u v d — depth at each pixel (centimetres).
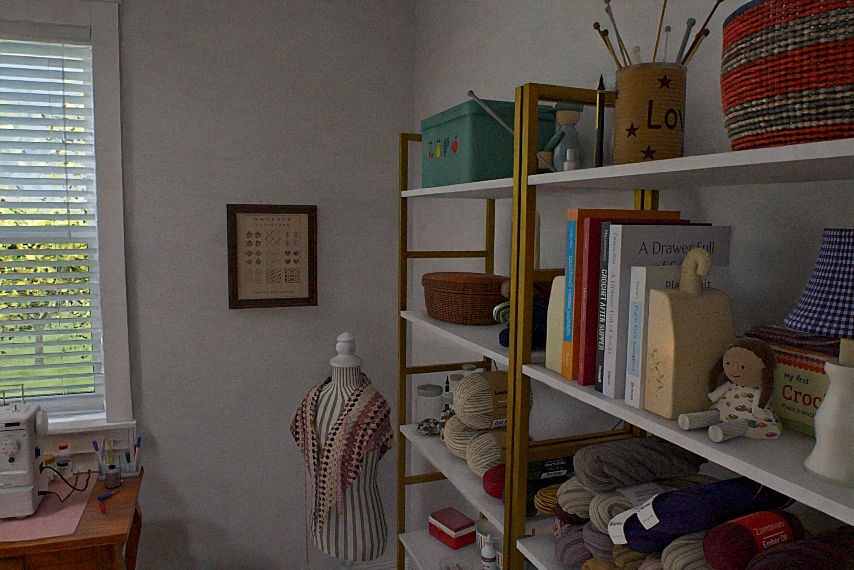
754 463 66.0
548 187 116.1
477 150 134.3
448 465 150.8
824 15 59.0
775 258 100.8
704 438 73.8
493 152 135.6
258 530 255.7
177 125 228.7
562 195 159.2
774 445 71.3
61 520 184.6
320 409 217.8
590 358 97.5
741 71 69.3
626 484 98.0
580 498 100.1
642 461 98.1
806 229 95.3
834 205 90.8
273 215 243.2
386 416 208.8
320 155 249.0
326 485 209.8
